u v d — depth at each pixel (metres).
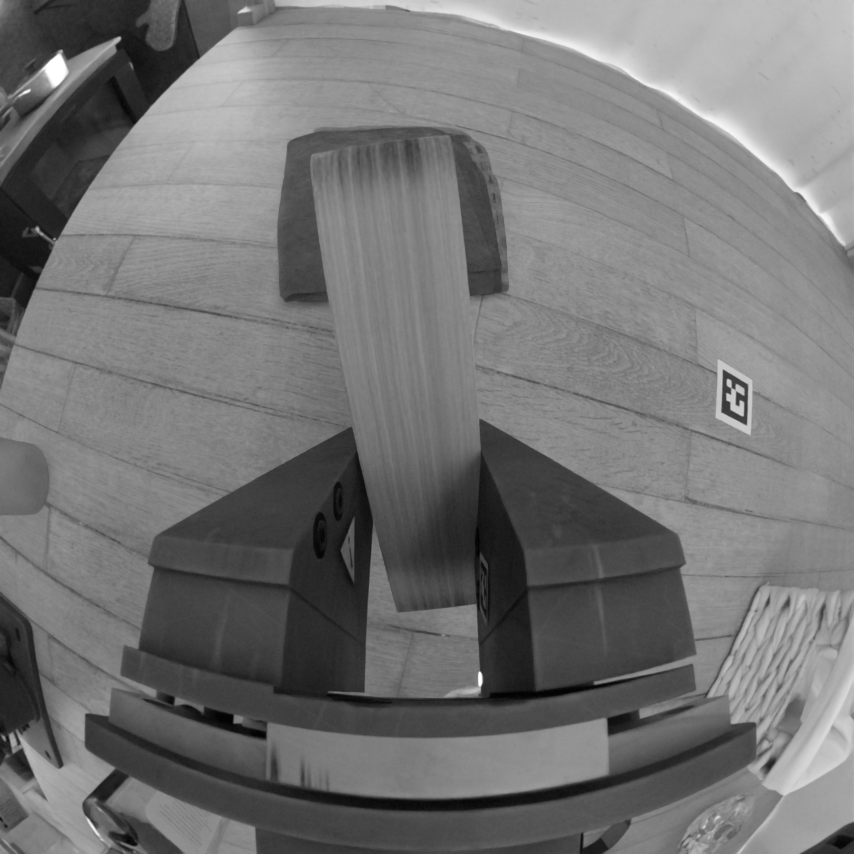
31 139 0.308
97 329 0.209
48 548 0.179
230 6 0.576
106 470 0.197
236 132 0.247
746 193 0.323
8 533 0.172
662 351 0.257
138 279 0.218
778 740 0.117
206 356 0.217
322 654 0.059
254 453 0.213
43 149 0.350
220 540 0.052
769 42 0.149
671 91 0.337
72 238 0.215
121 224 0.222
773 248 0.312
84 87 0.349
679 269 0.274
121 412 0.204
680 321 0.264
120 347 0.210
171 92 0.250
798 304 0.303
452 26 0.309
